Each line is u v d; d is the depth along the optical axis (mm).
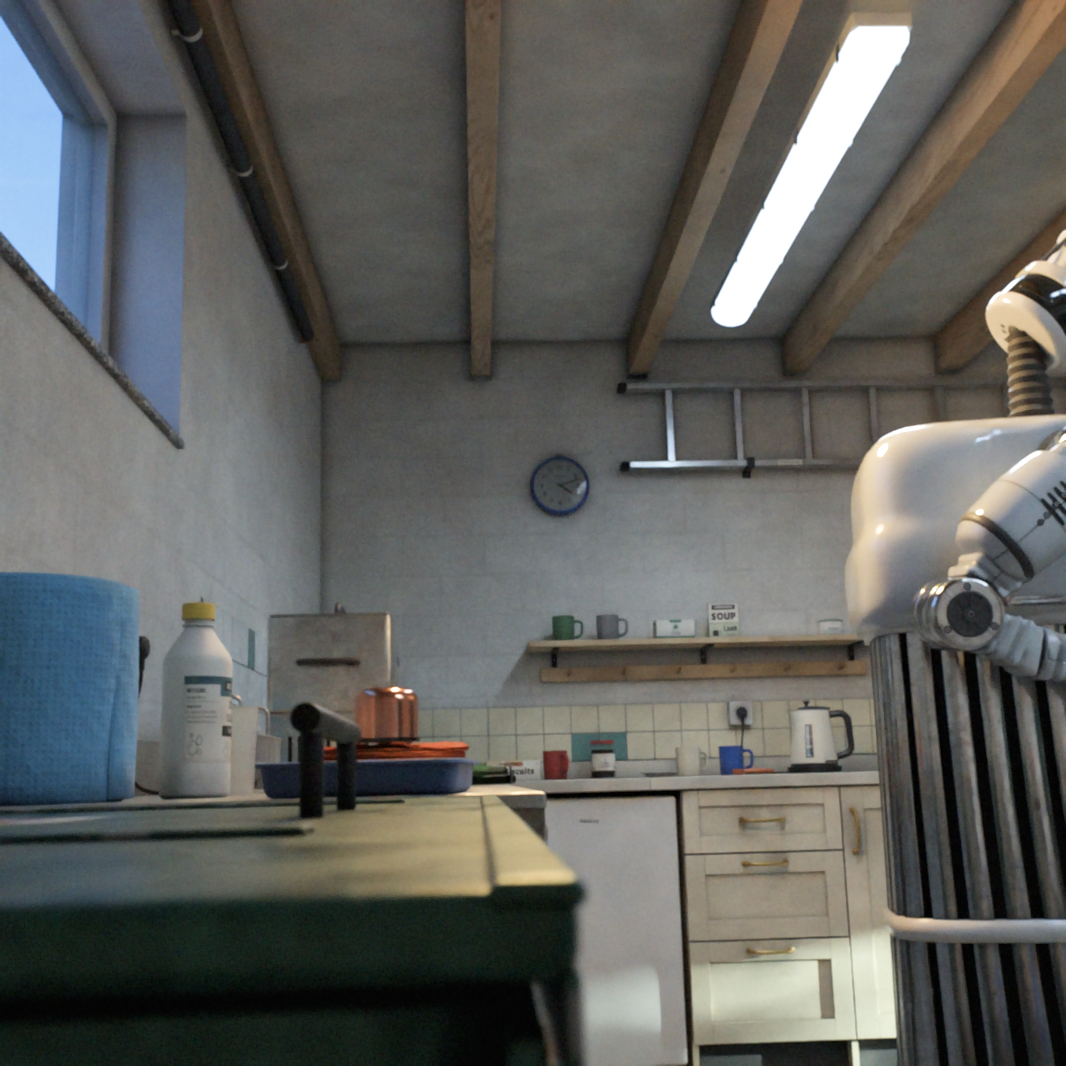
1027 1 2661
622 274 4163
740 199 3640
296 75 2940
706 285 4276
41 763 1067
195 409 2556
